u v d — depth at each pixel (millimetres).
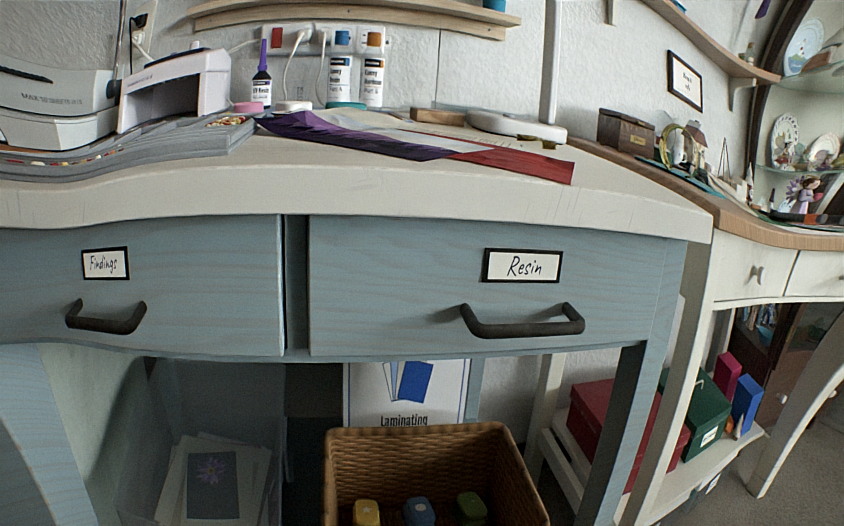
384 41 800
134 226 259
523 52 867
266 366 949
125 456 647
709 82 986
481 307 338
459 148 383
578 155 532
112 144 338
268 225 285
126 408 698
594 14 867
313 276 302
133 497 644
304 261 315
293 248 310
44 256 235
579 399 985
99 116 545
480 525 703
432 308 329
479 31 817
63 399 417
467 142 447
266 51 732
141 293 274
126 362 726
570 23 865
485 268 327
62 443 323
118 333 242
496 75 871
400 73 831
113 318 271
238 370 936
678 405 568
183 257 276
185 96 700
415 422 805
